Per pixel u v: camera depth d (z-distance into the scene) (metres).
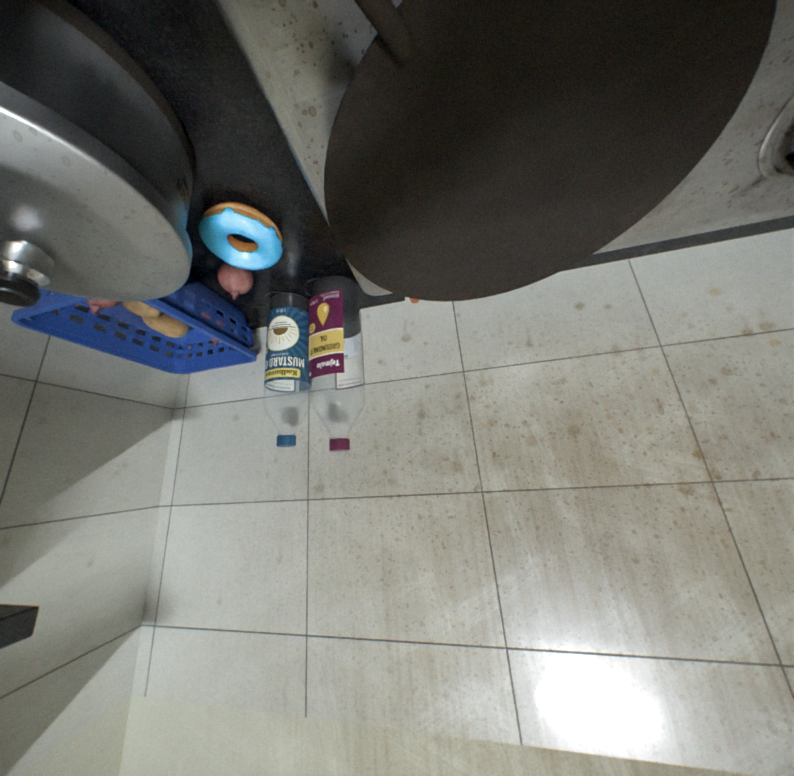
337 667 0.439
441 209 0.222
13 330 0.417
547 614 0.397
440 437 0.494
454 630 0.417
